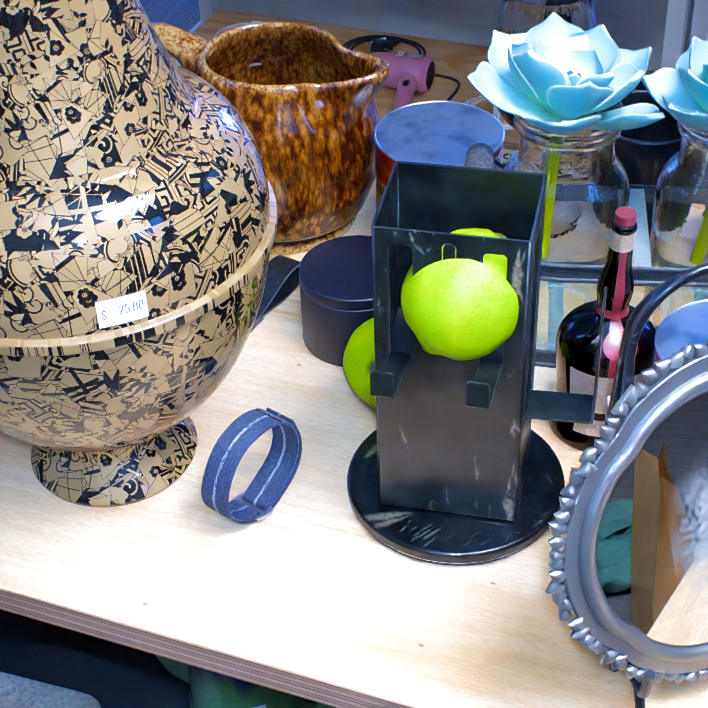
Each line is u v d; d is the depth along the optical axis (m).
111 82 0.728
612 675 0.788
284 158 1.036
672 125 1.077
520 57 0.891
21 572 0.861
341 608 0.831
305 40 1.107
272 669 0.802
